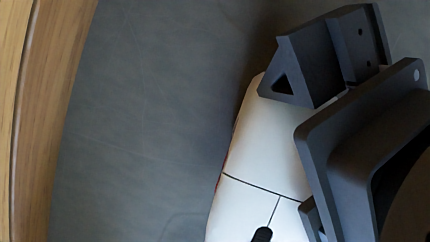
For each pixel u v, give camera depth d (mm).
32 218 254
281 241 174
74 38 169
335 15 102
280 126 151
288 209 164
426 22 154
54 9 129
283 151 153
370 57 112
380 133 97
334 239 125
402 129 94
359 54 109
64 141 243
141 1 169
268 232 171
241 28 177
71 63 186
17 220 222
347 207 107
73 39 169
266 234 171
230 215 169
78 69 202
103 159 253
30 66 141
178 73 201
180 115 222
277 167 155
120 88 211
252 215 166
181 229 294
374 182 110
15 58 123
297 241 175
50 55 154
